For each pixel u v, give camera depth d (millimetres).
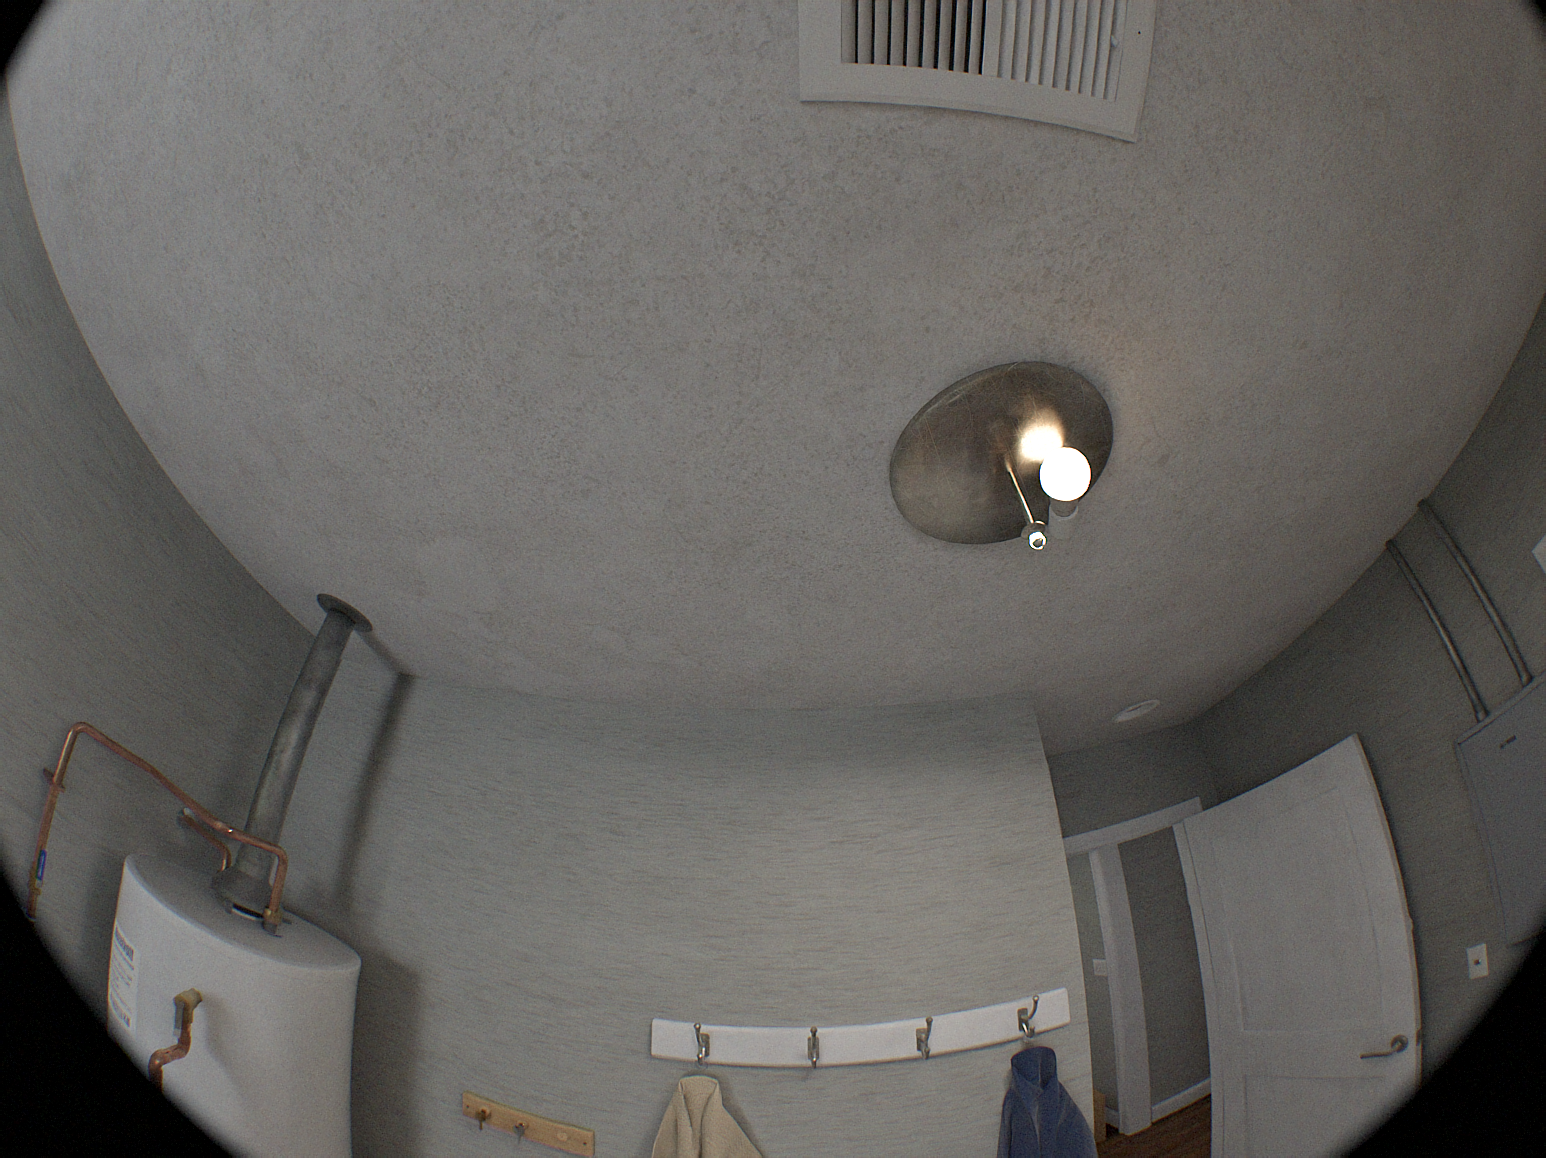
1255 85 267
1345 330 434
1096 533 715
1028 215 399
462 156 346
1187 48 263
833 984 686
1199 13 236
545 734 1090
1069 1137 302
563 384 526
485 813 920
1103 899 1982
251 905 372
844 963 720
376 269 409
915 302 466
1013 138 352
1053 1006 574
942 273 445
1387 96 208
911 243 425
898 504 639
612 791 998
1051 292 452
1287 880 791
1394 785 620
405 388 517
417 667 1122
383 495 648
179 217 294
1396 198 287
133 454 509
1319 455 600
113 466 452
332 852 746
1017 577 788
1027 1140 318
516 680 1107
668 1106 441
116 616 425
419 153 336
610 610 845
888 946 742
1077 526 701
